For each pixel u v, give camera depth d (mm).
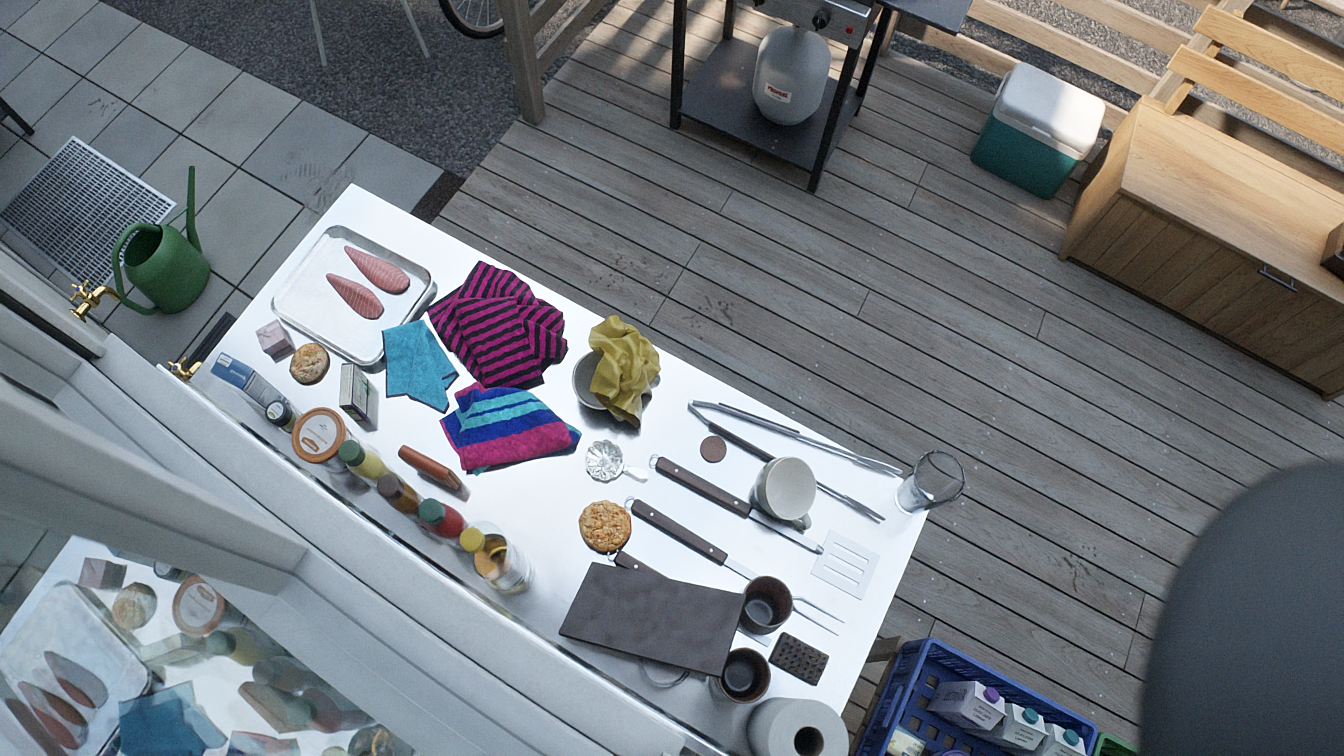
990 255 2532
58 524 517
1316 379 2234
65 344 1060
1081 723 1305
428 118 2812
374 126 2800
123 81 2963
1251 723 181
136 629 904
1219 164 2161
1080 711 1886
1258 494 225
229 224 2609
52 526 512
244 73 2952
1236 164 2163
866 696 1820
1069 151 2395
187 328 2423
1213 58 2053
